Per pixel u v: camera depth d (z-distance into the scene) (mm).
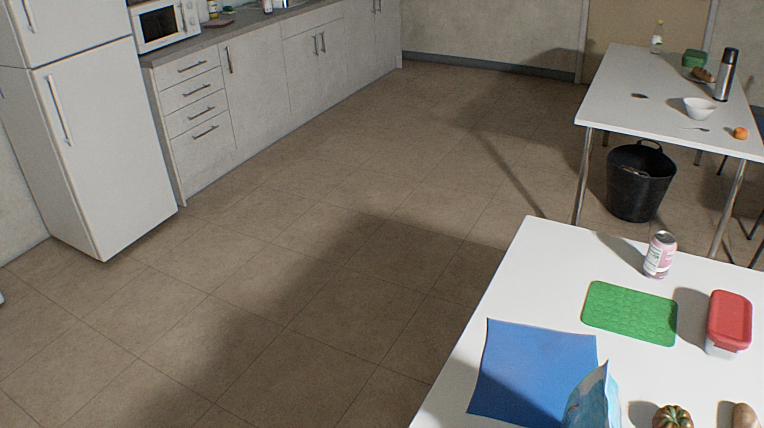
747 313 969
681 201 2816
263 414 1718
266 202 2950
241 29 2951
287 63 3485
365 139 3642
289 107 3627
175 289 2303
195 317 2143
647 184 2464
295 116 3821
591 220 2685
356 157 3403
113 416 1686
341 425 1679
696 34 3882
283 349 1985
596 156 3327
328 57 3910
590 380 699
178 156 2802
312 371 1888
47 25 1872
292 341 2022
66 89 2028
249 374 1875
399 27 4837
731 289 1131
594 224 2652
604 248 1299
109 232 2413
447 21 4923
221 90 2986
